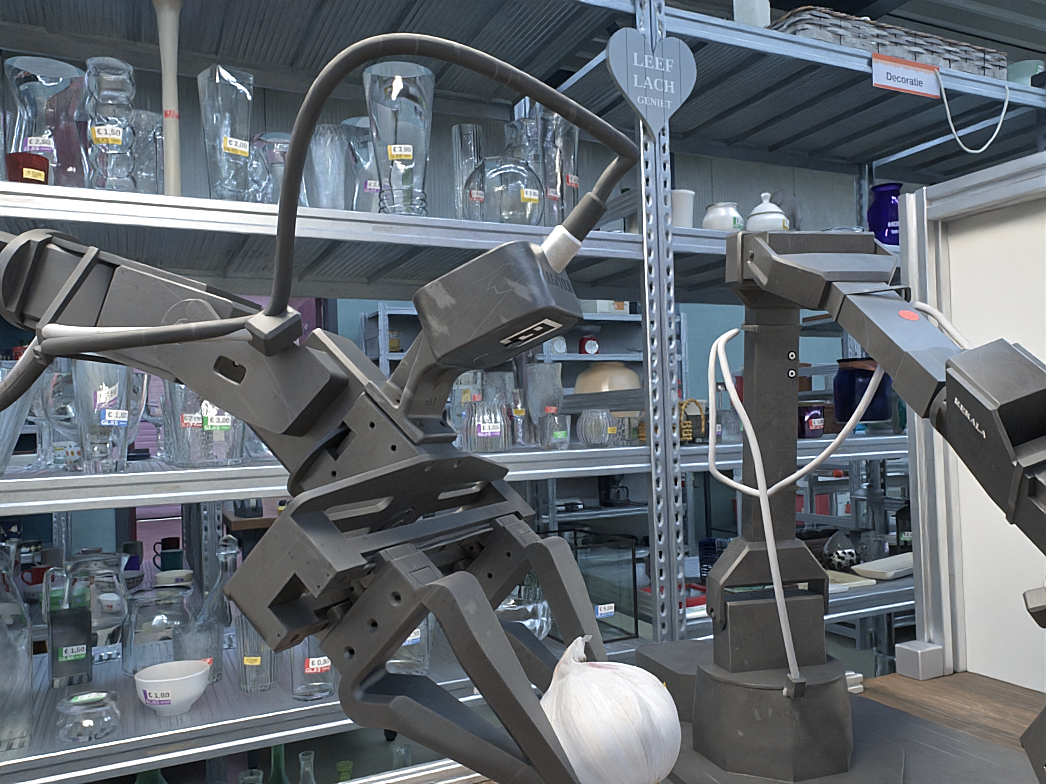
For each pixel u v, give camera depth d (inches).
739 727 26.38
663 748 10.18
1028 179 35.60
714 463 27.14
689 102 81.51
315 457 11.95
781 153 97.08
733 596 28.37
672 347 61.37
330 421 12.00
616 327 272.71
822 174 328.41
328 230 50.83
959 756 28.13
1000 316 38.48
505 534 12.90
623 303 255.48
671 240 61.56
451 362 11.34
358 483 10.02
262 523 111.01
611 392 67.02
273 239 58.39
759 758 26.11
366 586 9.91
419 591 9.65
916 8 245.70
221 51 69.21
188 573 108.91
